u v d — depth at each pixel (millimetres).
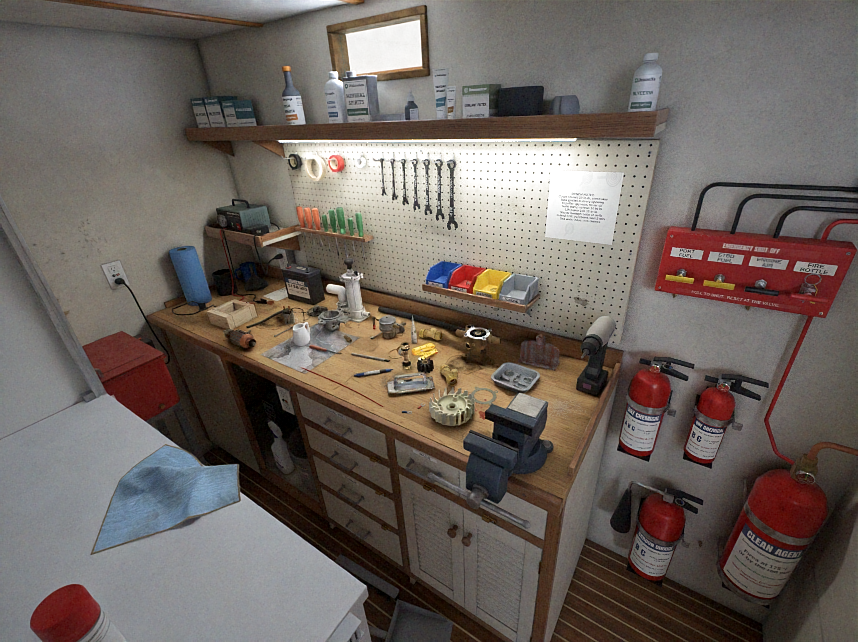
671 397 1299
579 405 1200
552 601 1213
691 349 1205
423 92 1337
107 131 1651
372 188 1596
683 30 927
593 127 947
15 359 1200
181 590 796
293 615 745
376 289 1862
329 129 1390
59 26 1466
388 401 1261
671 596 1556
